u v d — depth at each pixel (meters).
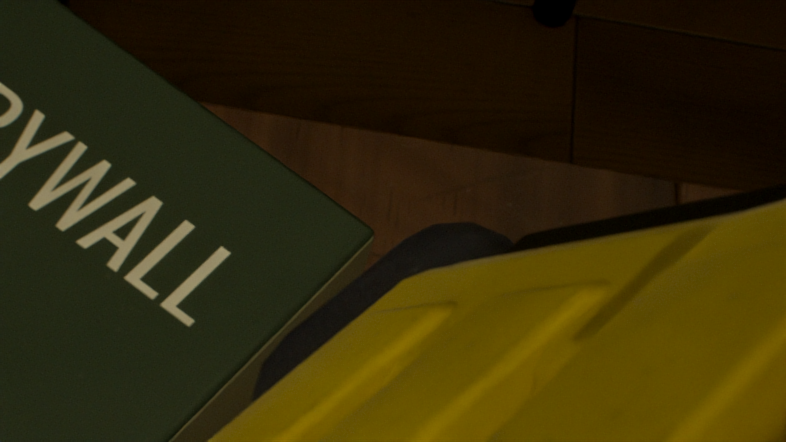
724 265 0.057
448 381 0.064
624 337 0.056
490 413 0.062
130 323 0.277
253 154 0.294
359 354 0.074
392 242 0.370
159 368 0.274
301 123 0.380
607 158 1.351
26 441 0.266
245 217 0.288
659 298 0.058
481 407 0.062
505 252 0.084
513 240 0.374
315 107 1.338
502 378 0.062
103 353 0.274
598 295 0.064
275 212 0.289
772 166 1.367
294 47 1.361
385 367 0.072
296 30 1.368
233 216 0.288
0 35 0.298
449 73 1.368
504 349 0.063
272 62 1.352
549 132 1.355
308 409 0.072
